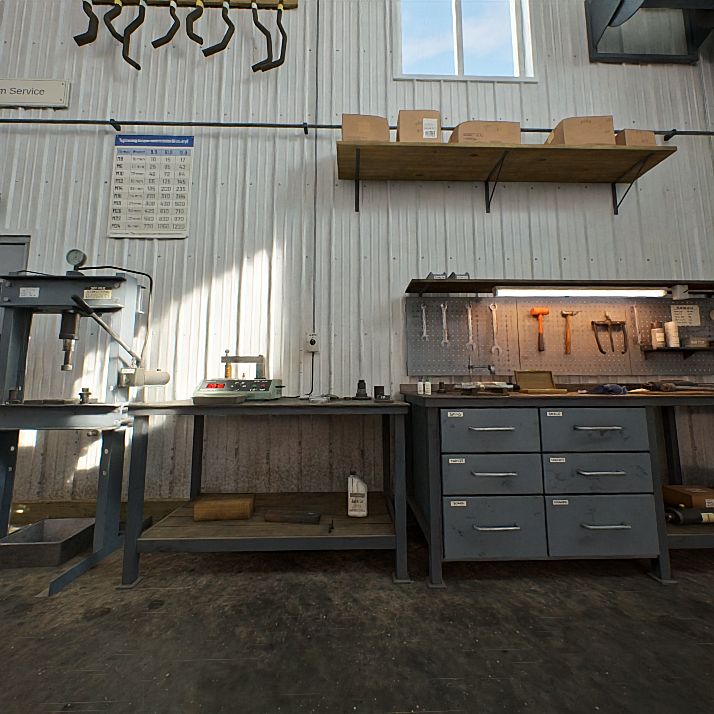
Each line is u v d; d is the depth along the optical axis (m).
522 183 2.469
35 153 2.390
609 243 2.433
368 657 1.063
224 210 2.383
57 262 2.307
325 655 1.071
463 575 1.514
